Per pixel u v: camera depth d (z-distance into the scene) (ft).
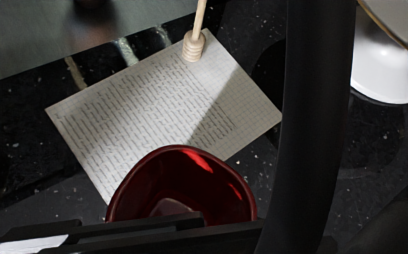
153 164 0.654
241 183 0.634
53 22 1.294
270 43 1.154
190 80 1.037
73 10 1.332
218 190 0.727
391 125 1.097
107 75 0.998
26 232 0.464
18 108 0.912
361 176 1.002
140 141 0.929
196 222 0.456
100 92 0.970
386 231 0.165
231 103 1.028
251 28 1.167
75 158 0.882
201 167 0.685
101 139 0.913
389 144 1.065
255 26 1.174
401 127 1.101
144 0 1.413
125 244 0.398
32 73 0.961
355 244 0.180
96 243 0.408
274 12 1.217
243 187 0.632
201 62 1.071
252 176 0.944
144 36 1.078
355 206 0.959
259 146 0.986
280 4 1.239
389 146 1.062
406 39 0.731
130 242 0.402
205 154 0.643
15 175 0.840
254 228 0.405
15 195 0.821
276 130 1.018
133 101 0.976
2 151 0.859
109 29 1.324
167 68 1.041
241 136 0.987
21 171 0.846
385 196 0.988
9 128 0.886
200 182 0.747
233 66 1.086
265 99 1.054
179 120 0.975
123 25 1.343
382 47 1.098
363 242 0.174
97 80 0.986
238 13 1.186
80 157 0.883
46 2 1.326
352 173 1.001
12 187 0.827
